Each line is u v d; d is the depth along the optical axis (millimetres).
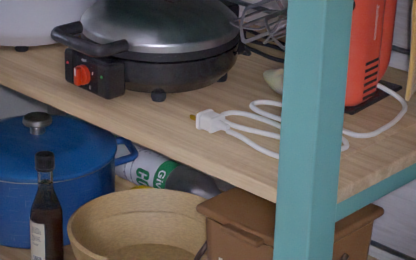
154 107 1404
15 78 1482
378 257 1751
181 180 1789
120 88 1395
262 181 1219
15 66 1522
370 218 1399
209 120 1324
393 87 1474
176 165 1819
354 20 1349
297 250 1203
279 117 1371
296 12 1113
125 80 1403
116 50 1360
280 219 1208
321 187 1176
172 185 1796
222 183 1951
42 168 1548
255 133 1335
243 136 1308
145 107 1403
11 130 1731
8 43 1566
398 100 1449
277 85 1438
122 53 1389
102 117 1376
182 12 1420
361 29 1354
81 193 1665
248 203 1418
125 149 1877
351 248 1391
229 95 1448
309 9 1101
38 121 1697
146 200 1681
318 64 1112
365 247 1417
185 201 1672
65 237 1677
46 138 1705
